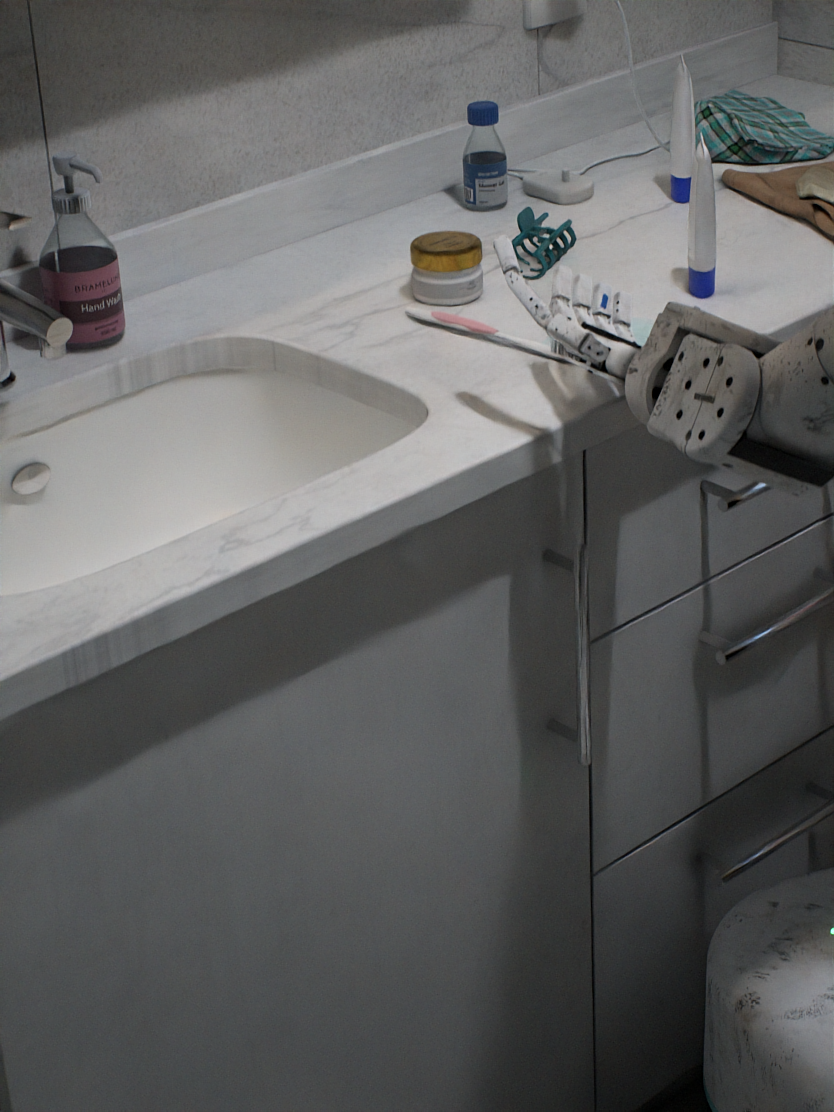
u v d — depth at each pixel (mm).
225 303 2067
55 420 1937
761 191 2222
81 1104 1696
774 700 2164
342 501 1698
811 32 2568
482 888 1946
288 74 2149
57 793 1585
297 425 2004
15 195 1984
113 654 1554
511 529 1828
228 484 2045
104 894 1646
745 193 2261
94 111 2013
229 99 2111
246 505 2041
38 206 2003
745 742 2153
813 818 2197
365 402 1927
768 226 2175
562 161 2378
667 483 1948
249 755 1703
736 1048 1937
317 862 1792
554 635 1907
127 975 1687
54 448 1942
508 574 1842
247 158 2147
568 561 1846
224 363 2012
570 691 1945
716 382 1557
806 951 1975
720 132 2330
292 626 1692
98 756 1601
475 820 1911
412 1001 1928
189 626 1594
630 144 2417
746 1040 1912
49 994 1639
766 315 1978
